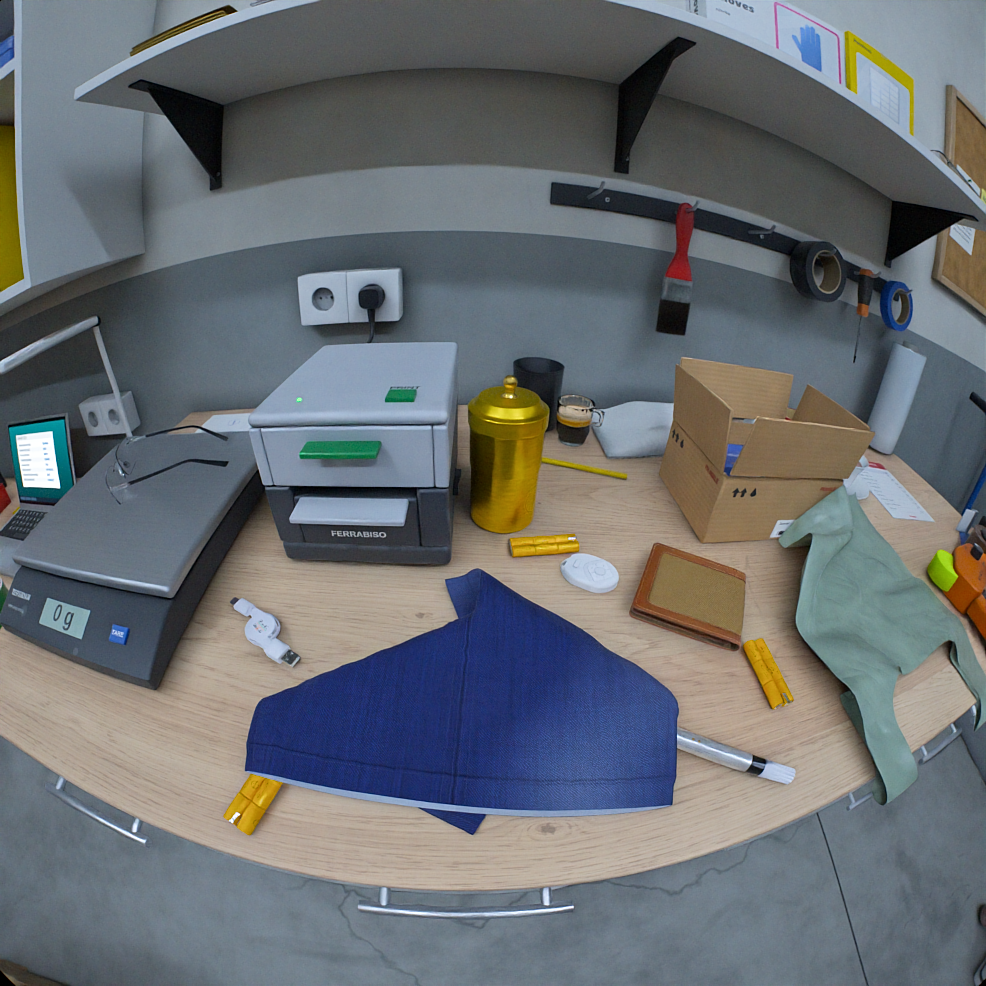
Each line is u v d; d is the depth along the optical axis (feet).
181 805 0.590
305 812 0.666
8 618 0.729
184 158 1.442
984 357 2.168
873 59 0.878
